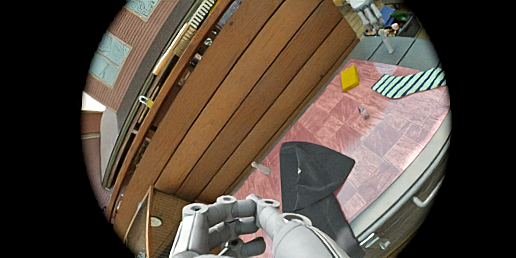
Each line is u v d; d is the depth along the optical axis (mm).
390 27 1272
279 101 911
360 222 392
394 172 390
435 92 386
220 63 754
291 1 708
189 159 927
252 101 872
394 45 587
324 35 813
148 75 4333
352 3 496
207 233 87
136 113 4725
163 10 4662
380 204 379
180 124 828
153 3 4478
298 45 805
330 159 568
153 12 4601
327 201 486
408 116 428
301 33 782
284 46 793
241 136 946
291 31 768
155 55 4372
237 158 1006
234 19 688
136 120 4811
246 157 1019
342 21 801
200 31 658
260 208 122
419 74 443
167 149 867
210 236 111
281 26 748
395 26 1192
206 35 704
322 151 614
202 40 694
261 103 889
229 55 749
